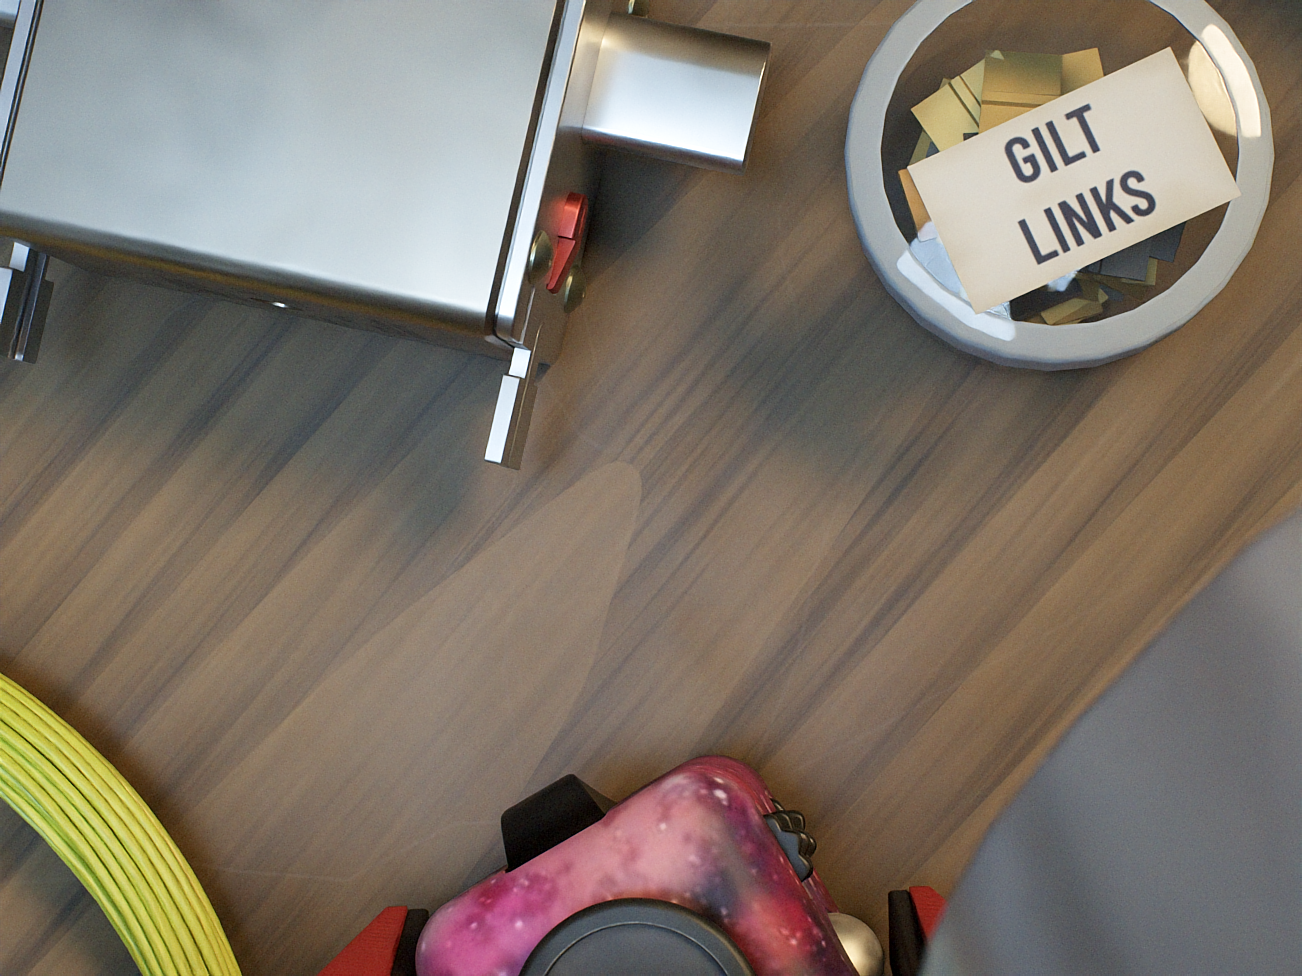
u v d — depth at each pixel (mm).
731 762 222
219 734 239
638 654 235
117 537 242
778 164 237
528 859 208
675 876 201
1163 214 208
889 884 232
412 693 238
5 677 235
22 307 229
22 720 231
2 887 241
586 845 203
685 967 195
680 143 220
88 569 242
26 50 215
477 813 236
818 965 201
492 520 238
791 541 234
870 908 232
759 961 200
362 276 210
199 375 242
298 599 239
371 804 237
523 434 226
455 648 237
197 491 241
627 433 237
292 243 211
